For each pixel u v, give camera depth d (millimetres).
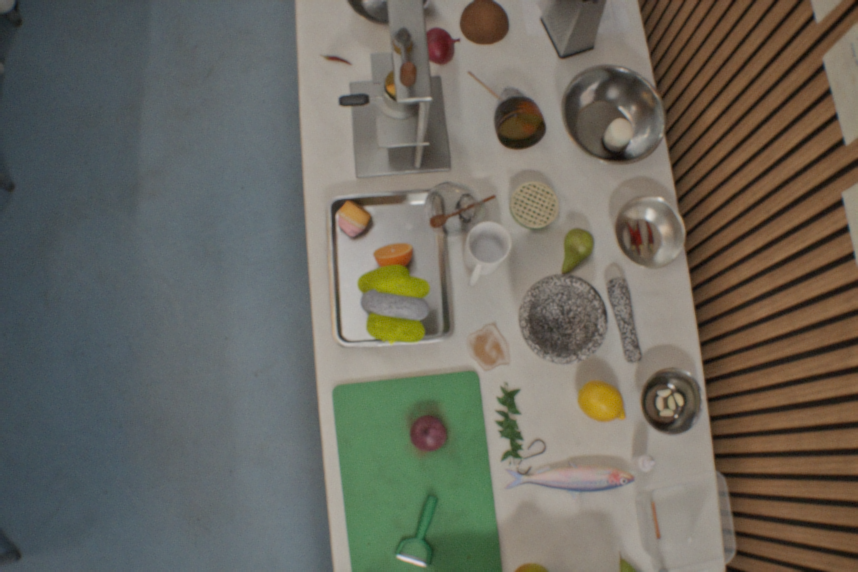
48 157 2373
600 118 1695
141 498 2196
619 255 1640
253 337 2304
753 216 1471
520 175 1661
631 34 1743
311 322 2322
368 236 1617
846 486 1195
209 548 2181
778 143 1343
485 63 1706
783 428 1432
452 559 1495
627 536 1532
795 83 1257
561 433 1564
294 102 2449
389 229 1622
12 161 2365
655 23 1866
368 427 1534
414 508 1510
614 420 1575
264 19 2500
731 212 1568
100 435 2223
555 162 1671
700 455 1570
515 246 1631
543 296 1541
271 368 2291
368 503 1507
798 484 1357
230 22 2493
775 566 1454
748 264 1512
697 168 1717
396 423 1539
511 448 1550
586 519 1534
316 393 2284
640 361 1600
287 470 2238
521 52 1717
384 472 1520
